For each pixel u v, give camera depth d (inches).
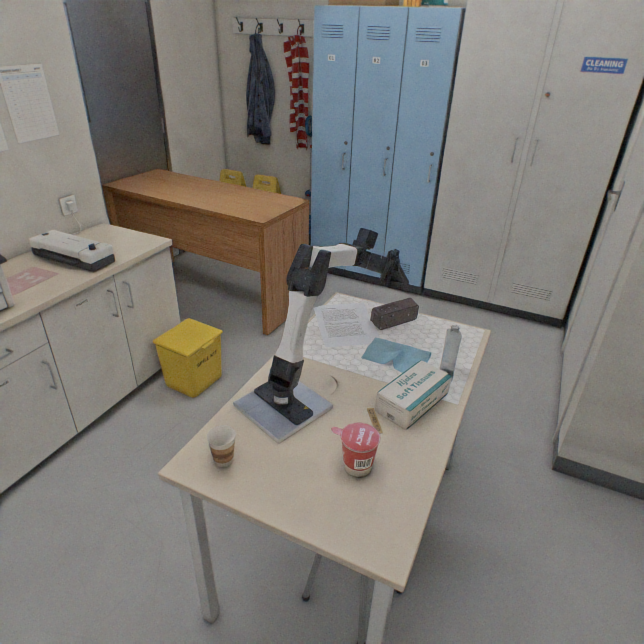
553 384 107.51
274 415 54.90
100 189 100.46
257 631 62.29
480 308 135.78
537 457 89.00
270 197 121.01
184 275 148.11
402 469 49.50
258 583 67.61
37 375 76.96
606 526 76.97
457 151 117.52
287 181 164.27
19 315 70.78
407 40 111.21
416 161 122.87
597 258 103.30
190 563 69.82
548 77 102.83
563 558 72.10
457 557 71.76
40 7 80.79
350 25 114.99
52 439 82.76
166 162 145.56
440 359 66.02
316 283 51.16
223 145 168.03
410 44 111.32
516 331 125.96
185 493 50.07
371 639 47.33
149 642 60.84
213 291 139.91
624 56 95.88
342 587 67.46
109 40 118.26
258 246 111.19
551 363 114.28
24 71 80.91
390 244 136.56
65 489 80.10
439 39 108.35
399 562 40.91
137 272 91.22
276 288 118.13
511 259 123.79
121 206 128.59
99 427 92.39
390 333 71.24
